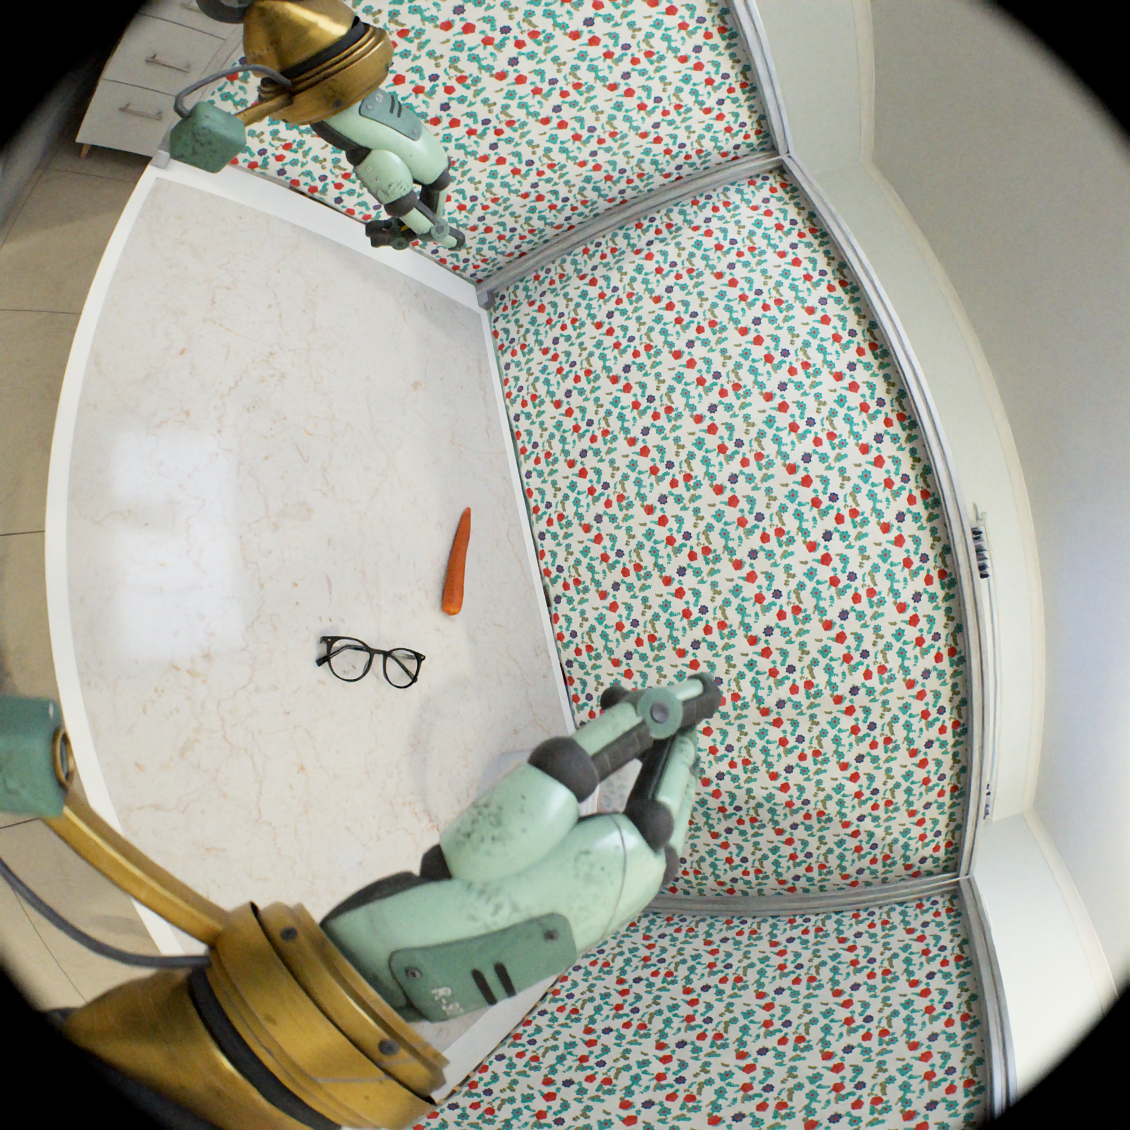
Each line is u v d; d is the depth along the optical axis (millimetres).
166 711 262
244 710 329
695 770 136
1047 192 510
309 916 65
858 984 350
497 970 68
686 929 619
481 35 284
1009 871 1217
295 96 90
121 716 224
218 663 319
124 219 221
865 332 531
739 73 363
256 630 361
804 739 604
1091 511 968
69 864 356
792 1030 320
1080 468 994
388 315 601
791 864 603
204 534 330
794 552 613
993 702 1723
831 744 582
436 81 345
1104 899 485
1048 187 490
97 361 229
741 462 642
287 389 435
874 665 554
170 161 251
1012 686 1660
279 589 393
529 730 681
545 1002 494
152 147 530
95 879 397
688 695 121
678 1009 429
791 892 603
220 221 341
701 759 686
